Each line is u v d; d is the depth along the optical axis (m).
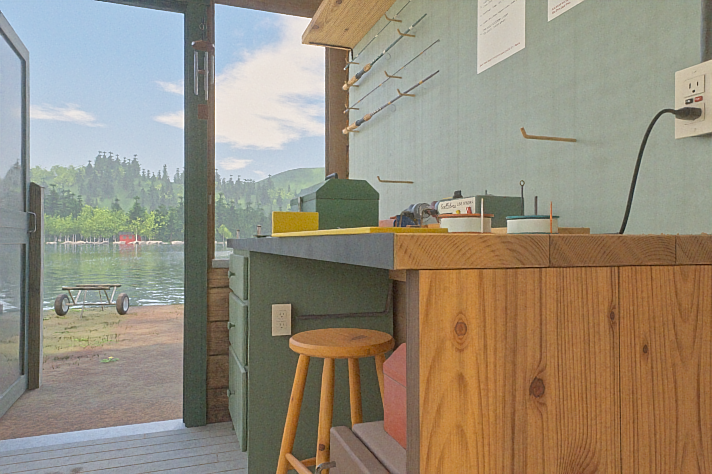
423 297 0.572
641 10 0.980
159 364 3.704
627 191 1.005
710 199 0.852
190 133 2.470
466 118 1.561
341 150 2.746
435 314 0.577
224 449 2.202
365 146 2.401
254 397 1.897
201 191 2.484
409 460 0.592
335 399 2.000
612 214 1.039
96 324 5.489
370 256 0.621
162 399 2.890
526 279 0.618
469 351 0.591
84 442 2.292
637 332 0.675
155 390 3.064
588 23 1.104
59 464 2.072
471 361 0.592
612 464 0.658
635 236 0.669
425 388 0.572
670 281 0.694
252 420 1.894
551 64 1.210
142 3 2.459
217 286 2.523
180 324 5.468
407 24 1.967
